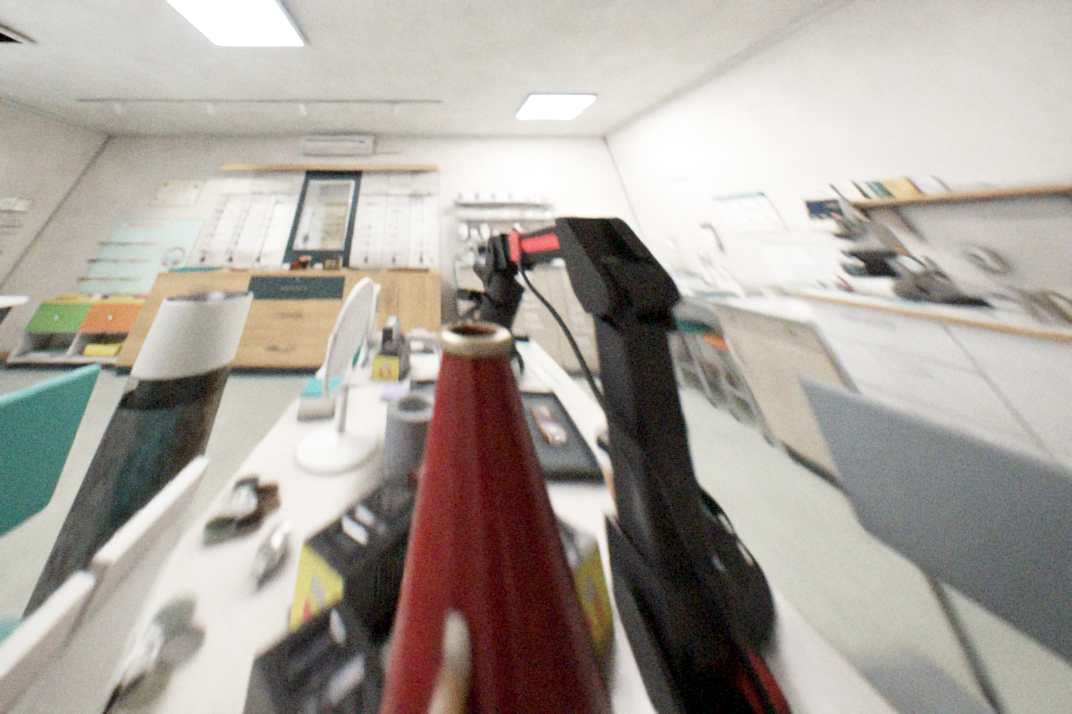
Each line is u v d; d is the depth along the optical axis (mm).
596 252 333
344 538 344
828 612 865
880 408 543
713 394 2055
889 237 1366
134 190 3504
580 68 2376
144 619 315
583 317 2470
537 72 2436
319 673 237
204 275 2657
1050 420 831
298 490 474
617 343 294
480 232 3240
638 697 262
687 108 2672
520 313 2485
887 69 1501
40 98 2924
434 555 164
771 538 1077
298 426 633
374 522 362
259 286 2607
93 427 1687
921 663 458
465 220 3314
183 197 3451
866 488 539
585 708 135
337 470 510
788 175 1915
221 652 290
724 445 1554
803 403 1387
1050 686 724
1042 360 842
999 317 955
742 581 309
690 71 2416
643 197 3219
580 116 3332
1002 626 835
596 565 328
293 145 3862
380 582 330
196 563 369
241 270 2727
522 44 2080
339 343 605
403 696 142
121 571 199
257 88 2714
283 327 2439
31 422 580
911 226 1424
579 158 3764
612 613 315
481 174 3634
